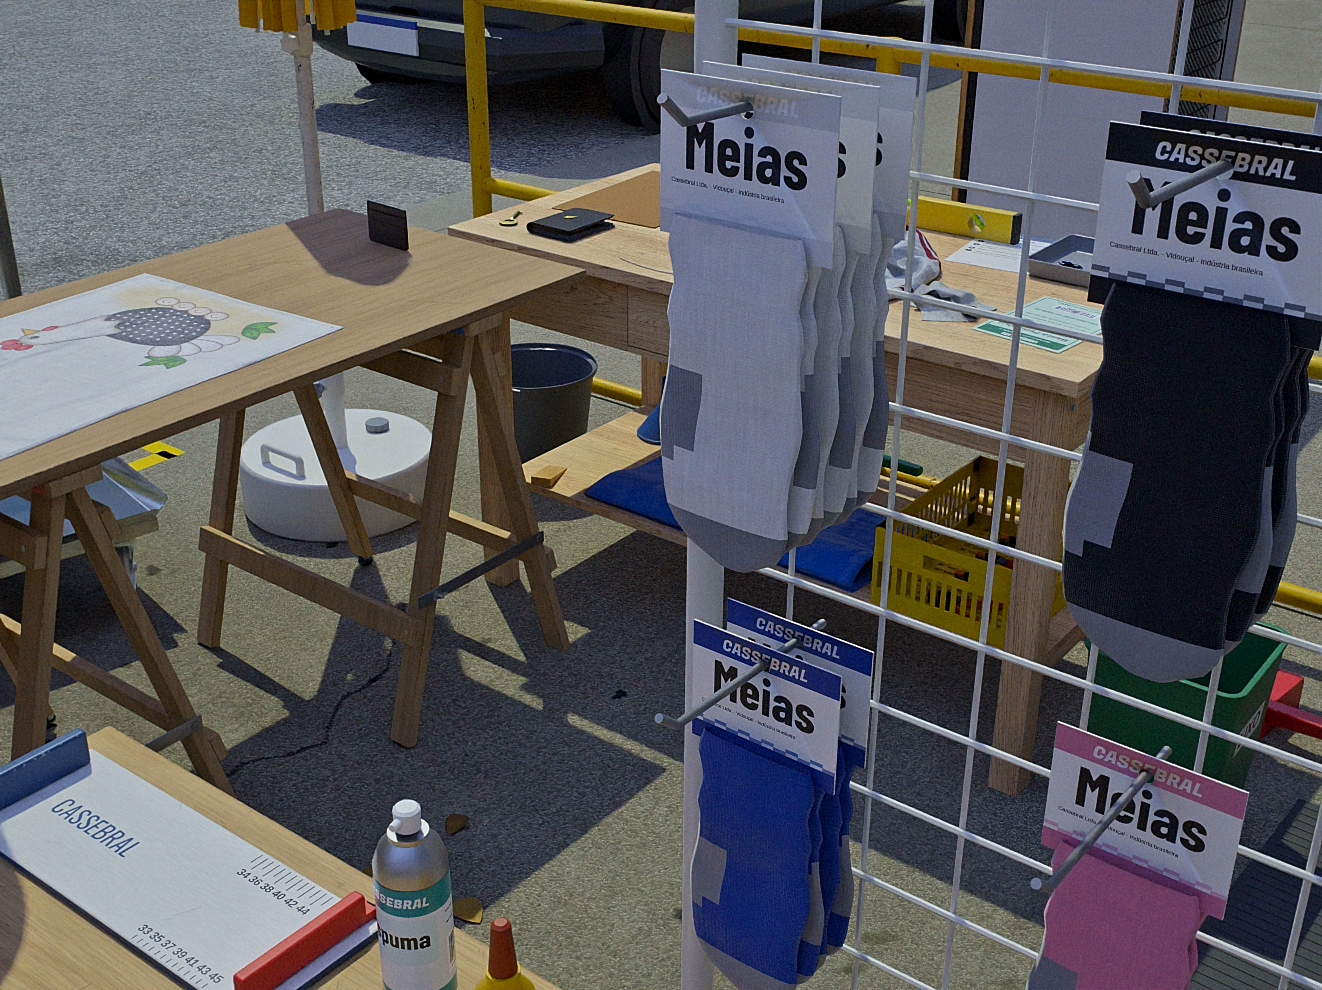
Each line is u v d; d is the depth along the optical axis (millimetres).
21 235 5216
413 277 2537
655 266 2591
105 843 1224
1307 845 2371
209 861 1205
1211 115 4309
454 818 2419
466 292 2470
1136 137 617
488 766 2549
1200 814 743
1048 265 2522
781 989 909
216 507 2817
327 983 1100
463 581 2575
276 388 2119
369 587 3081
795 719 840
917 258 2534
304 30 2982
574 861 2335
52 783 1293
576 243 2706
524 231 2769
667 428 769
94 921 1151
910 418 2362
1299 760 730
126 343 2251
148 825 1244
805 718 835
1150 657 683
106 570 2015
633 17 3266
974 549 2757
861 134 692
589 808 2451
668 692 2750
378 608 2569
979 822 2426
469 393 3992
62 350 2224
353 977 1105
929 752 2593
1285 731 2655
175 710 2175
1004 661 2405
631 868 2322
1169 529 657
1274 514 662
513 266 2593
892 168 725
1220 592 653
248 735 2623
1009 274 2566
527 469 3059
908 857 2349
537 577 2768
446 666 2822
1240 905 2250
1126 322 637
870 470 797
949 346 2260
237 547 2765
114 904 1160
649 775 2530
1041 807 2461
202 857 1209
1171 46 3789
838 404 744
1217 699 2182
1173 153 611
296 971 1095
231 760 2559
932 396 2324
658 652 2870
